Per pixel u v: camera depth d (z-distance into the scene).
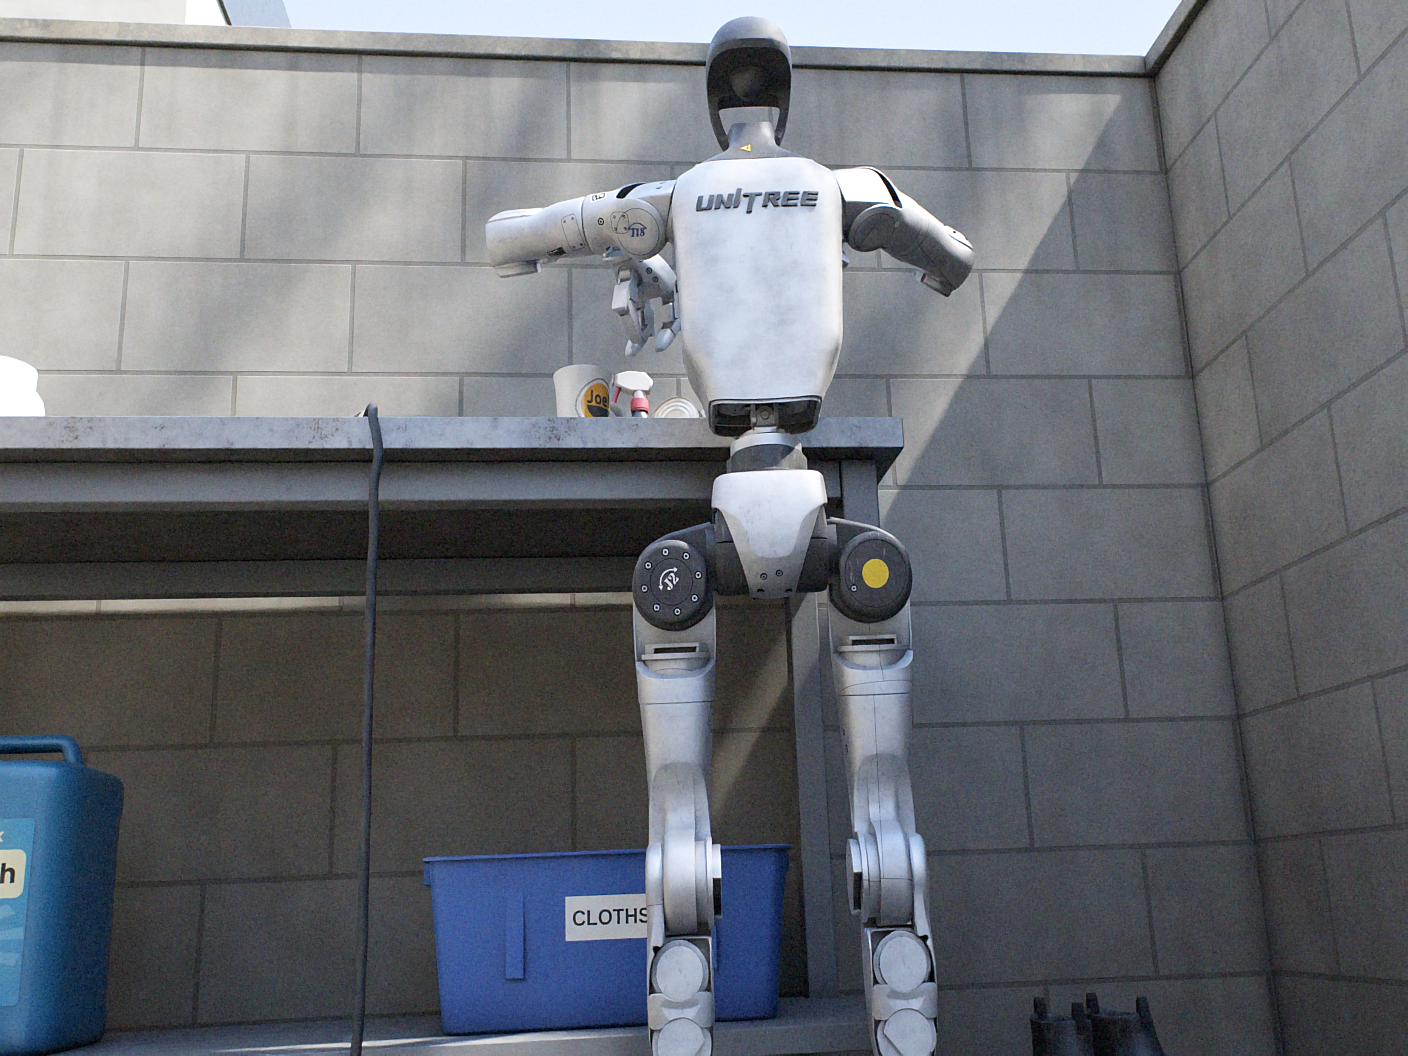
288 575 2.087
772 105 1.663
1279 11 2.159
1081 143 2.565
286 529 1.937
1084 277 2.491
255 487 1.641
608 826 2.143
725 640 2.242
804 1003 1.894
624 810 2.152
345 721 2.142
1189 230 2.474
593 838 2.136
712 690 1.456
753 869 1.670
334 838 2.094
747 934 1.657
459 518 1.918
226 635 2.156
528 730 2.169
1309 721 2.082
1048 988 2.152
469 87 2.456
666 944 1.349
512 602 2.220
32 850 1.635
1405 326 1.837
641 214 1.545
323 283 2.328
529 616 2.217
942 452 2.371
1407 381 1.833
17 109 2.350
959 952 2.151
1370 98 1.915
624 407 2.329
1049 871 2.200
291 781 2.109
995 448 2.384
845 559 1.433
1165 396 2.446
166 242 2.317
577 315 2.364
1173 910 2.206
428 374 2.306
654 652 1.462
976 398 2.405
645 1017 1.628
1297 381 2.109
